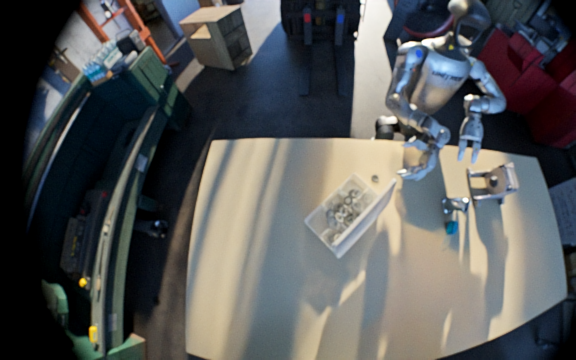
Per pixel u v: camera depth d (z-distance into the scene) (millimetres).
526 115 1758
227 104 1844
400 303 475
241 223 570
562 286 410
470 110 525
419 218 574
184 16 2639
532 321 920
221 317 456
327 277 512
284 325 456
